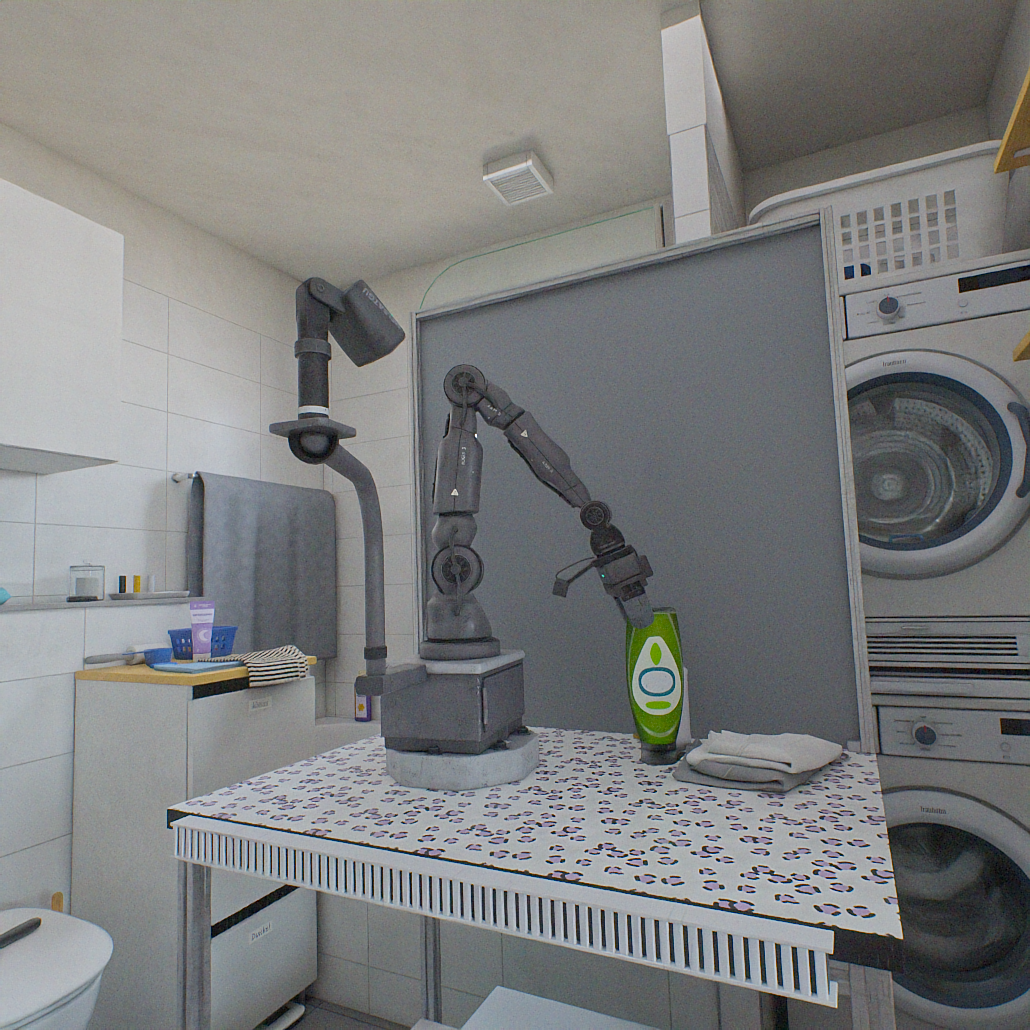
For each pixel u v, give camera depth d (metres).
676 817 0.817
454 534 1.068
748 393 1.207
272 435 2.658
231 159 2.035
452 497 1.077
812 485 1.151
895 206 1.993
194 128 1.893
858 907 0.584
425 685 0.991
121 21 1.532
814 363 1.161
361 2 1.504
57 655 1.692
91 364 1.699
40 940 1.286
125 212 2.159
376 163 2.079
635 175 2.187
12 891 1.567
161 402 2.227
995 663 1.333
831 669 1.120
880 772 1.401
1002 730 1.311
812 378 1.161
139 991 1.540
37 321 1.590
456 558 1.054
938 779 1.356
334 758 1.157
